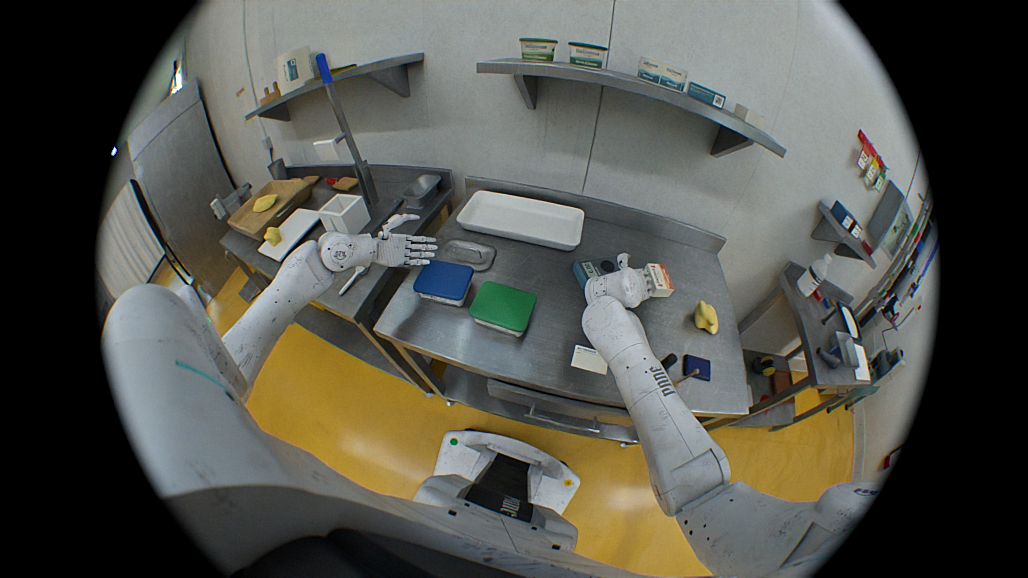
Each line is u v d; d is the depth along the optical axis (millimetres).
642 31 444
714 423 973
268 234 683
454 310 648
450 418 1206
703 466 200
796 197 569
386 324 608
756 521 71
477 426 1189
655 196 836
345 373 1299
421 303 656
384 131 912
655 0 350
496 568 61
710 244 818
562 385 532
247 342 237
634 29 448
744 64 373
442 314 638
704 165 680
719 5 267
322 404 1145
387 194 963
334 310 607
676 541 683
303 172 1111
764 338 1167
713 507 129
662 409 284
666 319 646
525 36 551
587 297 493
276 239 702
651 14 391
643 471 1009
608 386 529
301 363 1286
